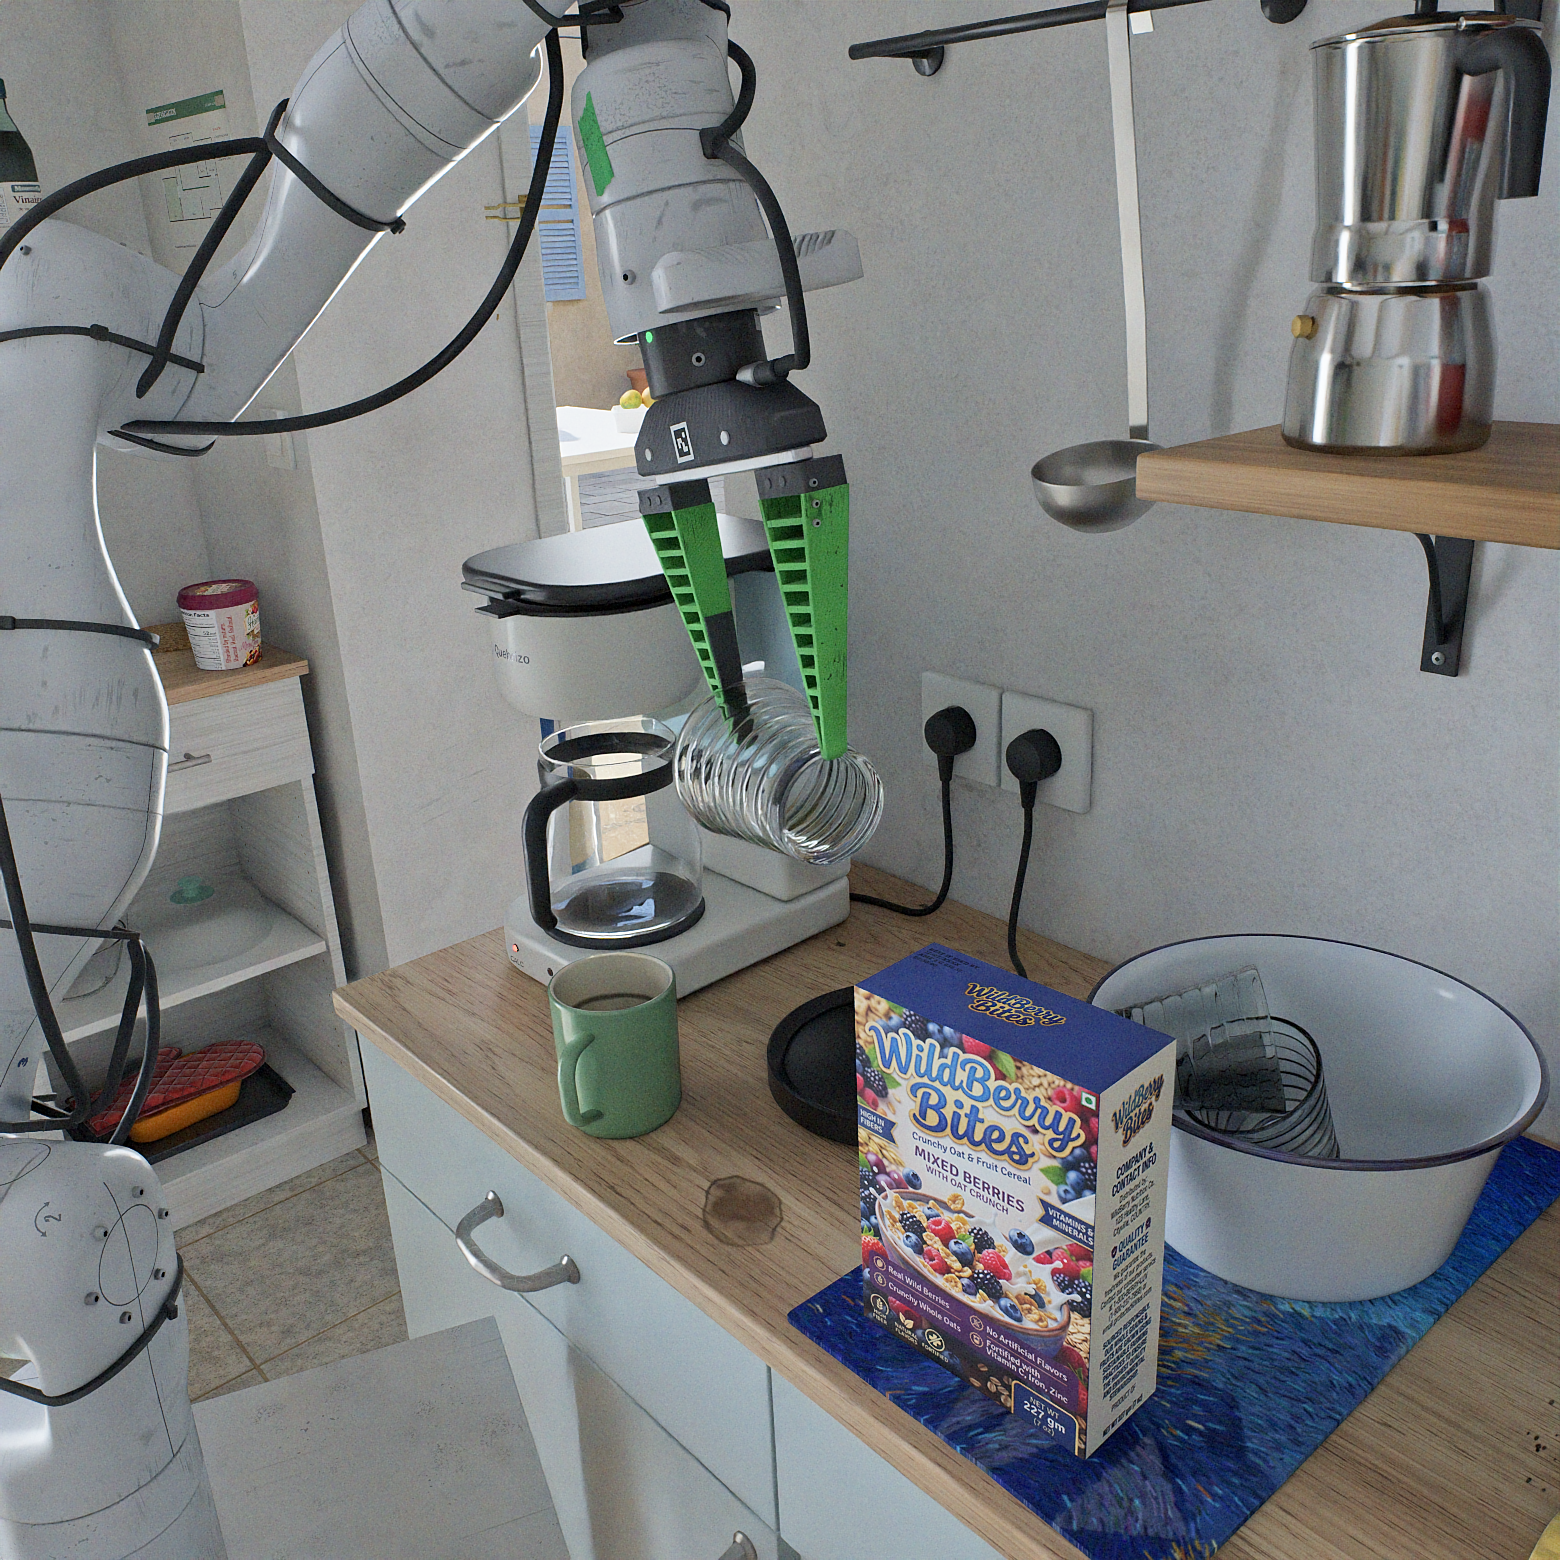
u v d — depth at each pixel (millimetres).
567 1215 938
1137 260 893
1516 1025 788
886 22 1053
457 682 2251
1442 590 847
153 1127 2315
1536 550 807
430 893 2310
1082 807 1096
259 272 683
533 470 2790
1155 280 943
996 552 1107
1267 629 948
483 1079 1008
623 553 1057
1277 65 845
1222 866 1025
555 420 2792
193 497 2388
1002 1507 654
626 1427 956
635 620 1000
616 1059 908
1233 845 1013
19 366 644
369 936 2324
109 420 678
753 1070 1004
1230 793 1004
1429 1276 776
